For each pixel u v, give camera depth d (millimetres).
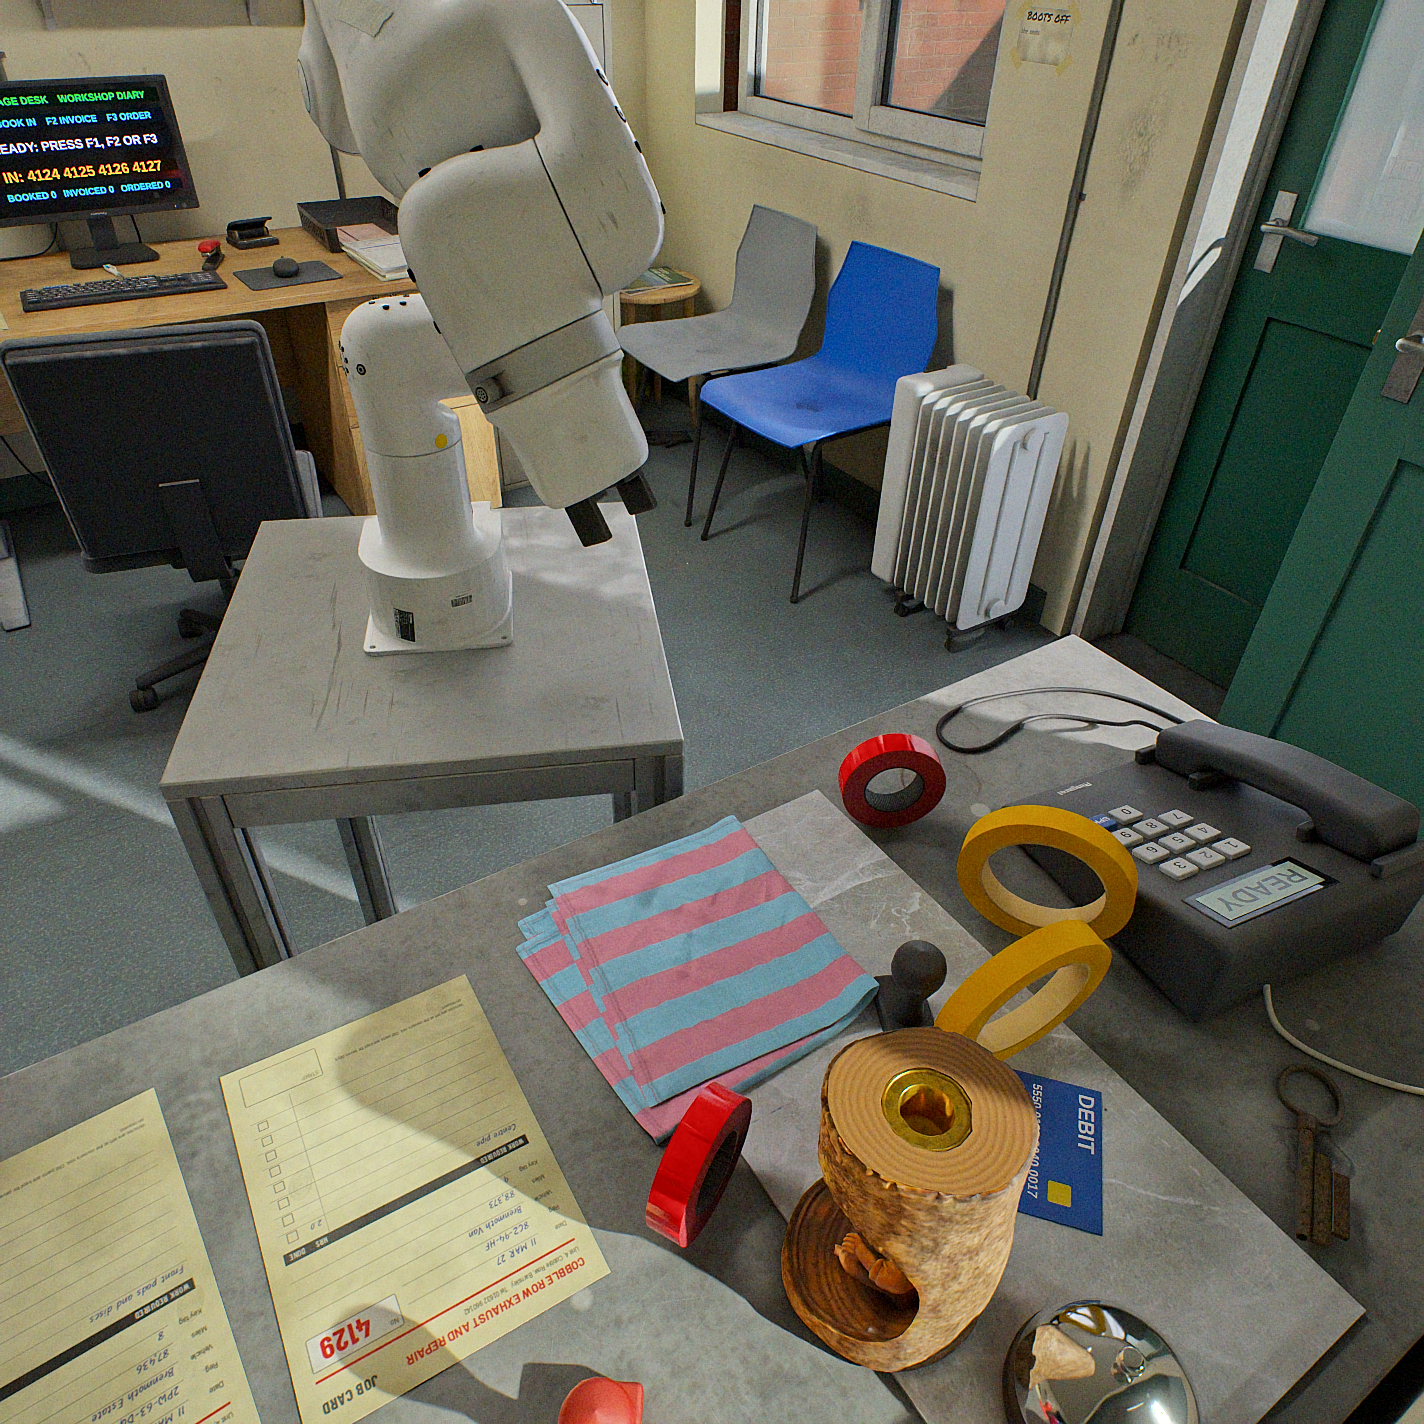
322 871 1988
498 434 3184
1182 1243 524
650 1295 501
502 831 2086
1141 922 643
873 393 2799
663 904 690
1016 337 2509
